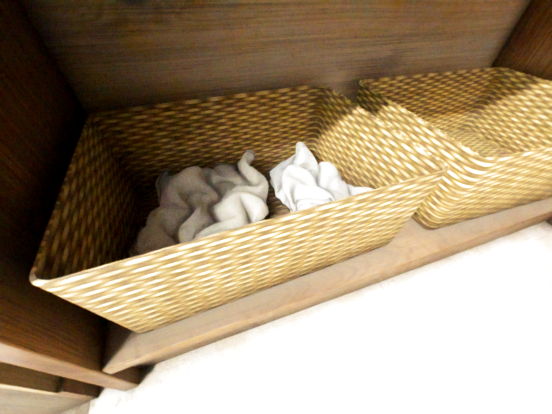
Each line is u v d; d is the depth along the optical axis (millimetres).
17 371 217
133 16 304
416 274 442
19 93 228
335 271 332
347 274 329
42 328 188
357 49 432
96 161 301
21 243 189
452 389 321
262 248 224
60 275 181
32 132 233
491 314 393
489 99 571
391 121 392
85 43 307
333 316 386
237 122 418
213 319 283
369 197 229
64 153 278
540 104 488
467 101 573
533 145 509
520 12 494
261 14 348
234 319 284
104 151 336
